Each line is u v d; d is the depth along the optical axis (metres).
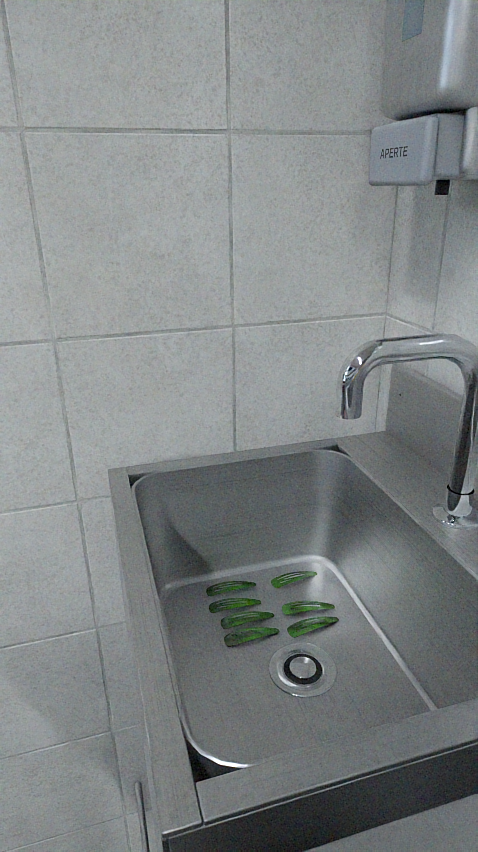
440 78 0.406
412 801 0.321
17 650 0.734
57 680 0.772
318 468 0.669
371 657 0.557
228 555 0.674
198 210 0.586
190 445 0.689
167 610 0.623
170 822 0.275
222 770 0.307
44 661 0.753
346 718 0.494
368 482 0.601
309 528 0.693
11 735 0.786
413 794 0.318
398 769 0.305
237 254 0.615
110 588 0.738
